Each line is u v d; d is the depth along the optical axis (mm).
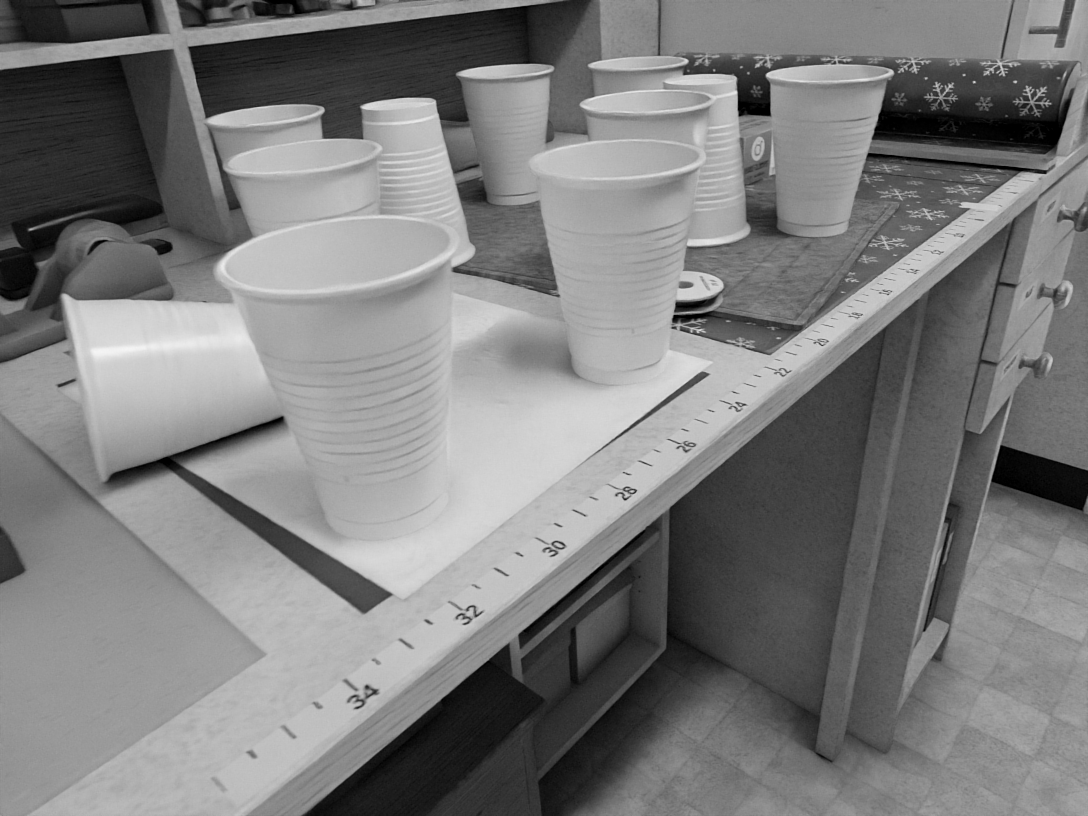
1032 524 1706
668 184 399
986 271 864
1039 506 1757
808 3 1166
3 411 486
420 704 289
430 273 296
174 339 386
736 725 1312
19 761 263
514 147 772
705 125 553
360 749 272
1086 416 1655
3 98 695
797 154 631
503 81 734
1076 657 1391
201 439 410
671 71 732
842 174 631
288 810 254
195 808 244
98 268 586
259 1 834
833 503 1123
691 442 407
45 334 564
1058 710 1299
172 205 807
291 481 397
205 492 394
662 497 383
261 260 337
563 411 442
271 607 320
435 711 875
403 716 284
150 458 399
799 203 652
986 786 1192
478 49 1066
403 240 354
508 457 404
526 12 1109
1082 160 932
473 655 305
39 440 451
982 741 1258
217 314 408
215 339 398
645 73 723
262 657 296
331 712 272
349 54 928
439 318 313
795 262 614
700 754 1269
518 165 783
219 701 280
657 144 458
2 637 314
